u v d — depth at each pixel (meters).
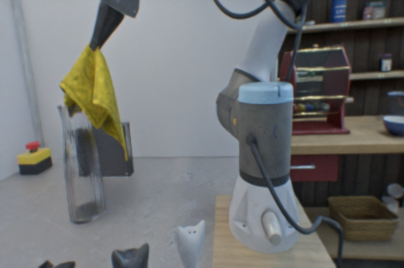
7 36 0.716
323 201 1.999
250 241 0.346
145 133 0.779
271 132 0.321
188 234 0.242
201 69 0.714
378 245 1.353
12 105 0.729
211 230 0.423
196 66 0.714
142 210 0.497
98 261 0.370
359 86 1.786
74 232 0.442
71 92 0.420
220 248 0.353
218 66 0.705
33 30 0.758
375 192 1.934
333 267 0.308
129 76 0.747
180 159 0.760
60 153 0.836
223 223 0.408
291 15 0.432
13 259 0.385
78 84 0.431
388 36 1.698
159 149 0.784
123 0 0.410
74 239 0.423
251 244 0.345
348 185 1.947
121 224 0.456
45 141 0.835
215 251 0.348
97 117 0.463
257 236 0.337
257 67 0.435
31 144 0.714
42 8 0.740
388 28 1.688
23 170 0.711
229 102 0.425
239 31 0.678
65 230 0.449
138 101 0.760
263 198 0.338
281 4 0.422
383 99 1.786
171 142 0.774
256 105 0.321
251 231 0.348
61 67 0.771
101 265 0.362
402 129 1.132
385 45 1.713
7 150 0.710
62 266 0.348
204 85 0.722
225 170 0.659
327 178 1.180
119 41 0.729
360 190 1.944
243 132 0.348
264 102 0.314
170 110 0.752
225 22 0.678
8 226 0.473
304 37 1.762
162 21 0.700
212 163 0.712
